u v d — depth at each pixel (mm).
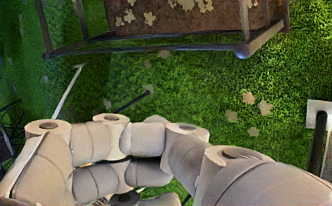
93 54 2061
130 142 100
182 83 1652
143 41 1692
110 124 97
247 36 720
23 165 57
